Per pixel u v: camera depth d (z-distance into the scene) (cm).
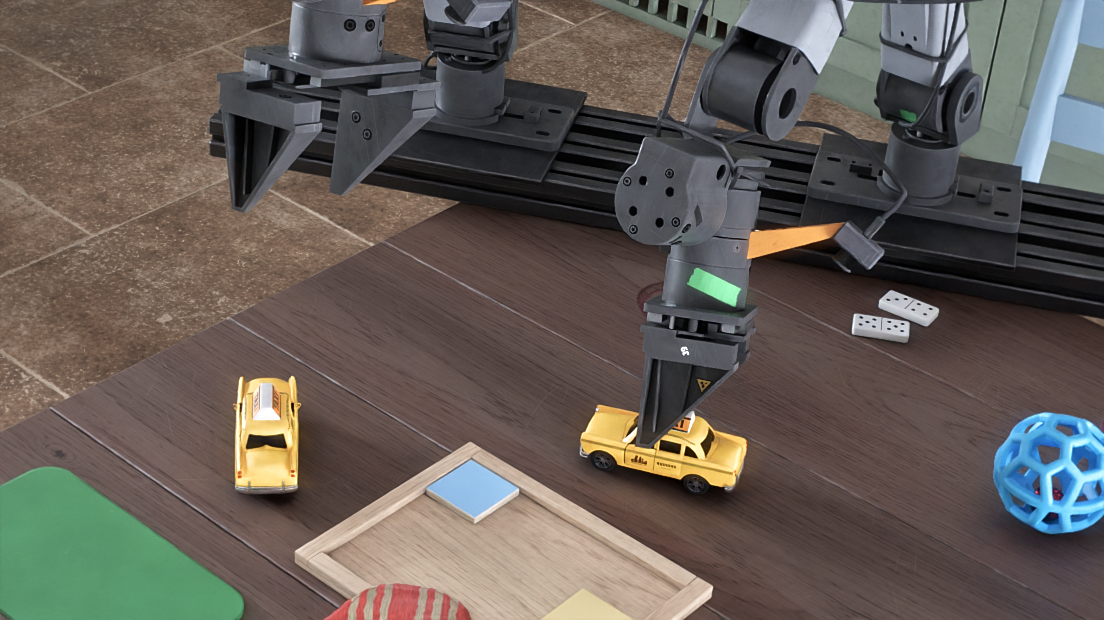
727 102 136.2
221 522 134.8
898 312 163.4
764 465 144.7
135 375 149.0
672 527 137.7
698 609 130.5
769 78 135.0
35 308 288.8
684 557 135.0
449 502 136.9
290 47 125.0
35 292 292.5
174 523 134.4
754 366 155.8
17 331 283.4
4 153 328.0
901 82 162.7
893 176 136.8
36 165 325.2
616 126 181.0
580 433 146.5
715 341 136.6
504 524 136.1
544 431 146.4
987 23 330.5
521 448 144.4
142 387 147.7
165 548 131.7
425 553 132.9
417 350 154.5
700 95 137.5
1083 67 322.3
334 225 315.5
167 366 150.3
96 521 133.6
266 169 124.1
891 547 137.5
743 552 135.9
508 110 178.8
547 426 147.0
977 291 166.7
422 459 142.5
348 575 129.4
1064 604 133.5
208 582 129.0
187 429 143.6
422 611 126.7
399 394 149.2
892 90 163.4
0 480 137.1
